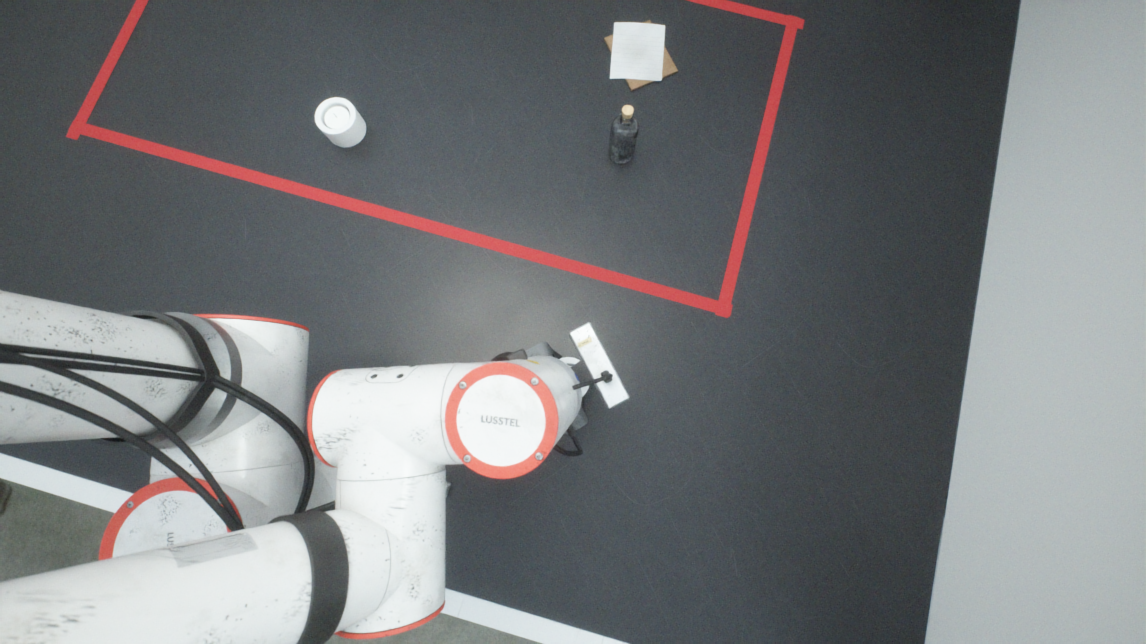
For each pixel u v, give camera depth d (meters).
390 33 0.708
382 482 0.308
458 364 0.340
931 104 0.700
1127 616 0.394
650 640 0.575
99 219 0.655
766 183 0.676
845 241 0.663
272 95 0.689
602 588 0.584
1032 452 0.513
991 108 0.700
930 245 0.664
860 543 0.597
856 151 0.686
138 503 0.368
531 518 0.597
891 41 0.717
